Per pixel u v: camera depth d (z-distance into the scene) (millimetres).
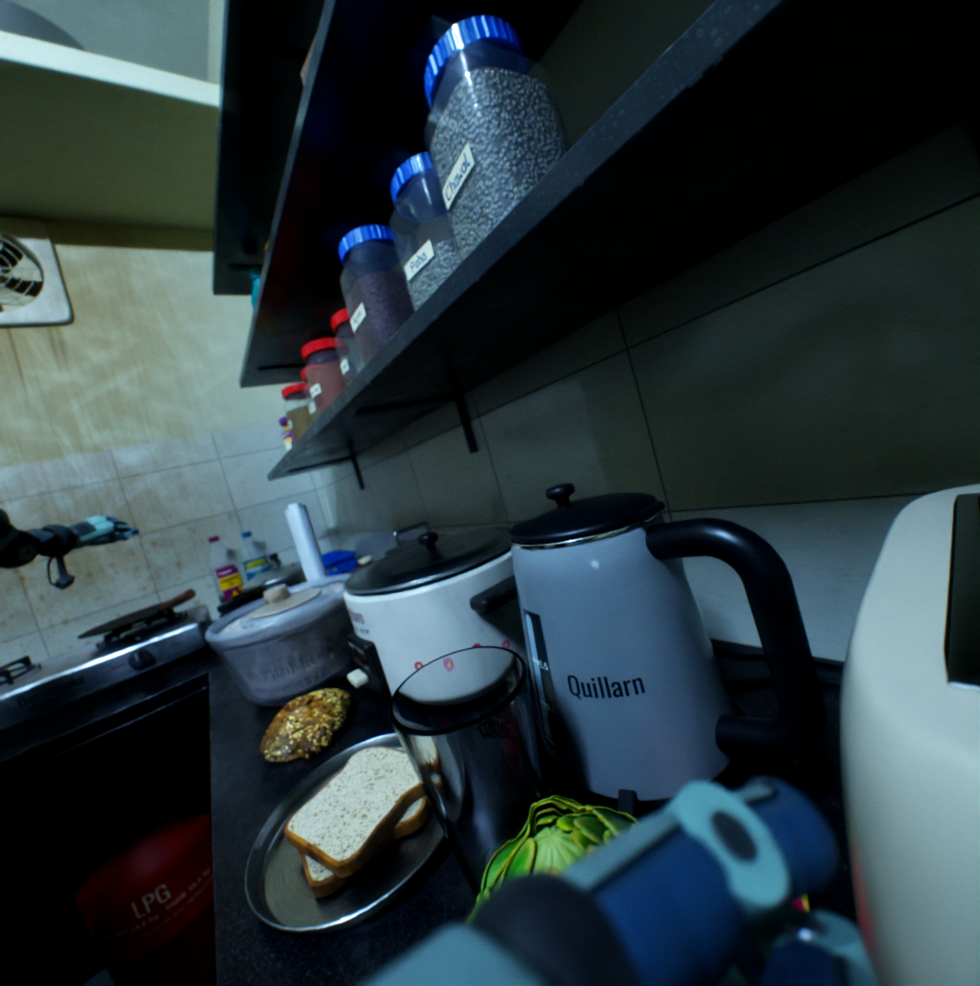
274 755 443
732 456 390
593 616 253
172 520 1310
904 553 159
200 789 1260
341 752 408
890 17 141
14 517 1087
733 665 396
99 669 818
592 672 255
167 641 893
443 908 243
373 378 455
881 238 270
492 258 265
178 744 1244
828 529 342
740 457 384
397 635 426
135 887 820
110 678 827
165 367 1345
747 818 51
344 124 446
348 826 296
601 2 366
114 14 1197
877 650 111
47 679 770
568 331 484
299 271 708
